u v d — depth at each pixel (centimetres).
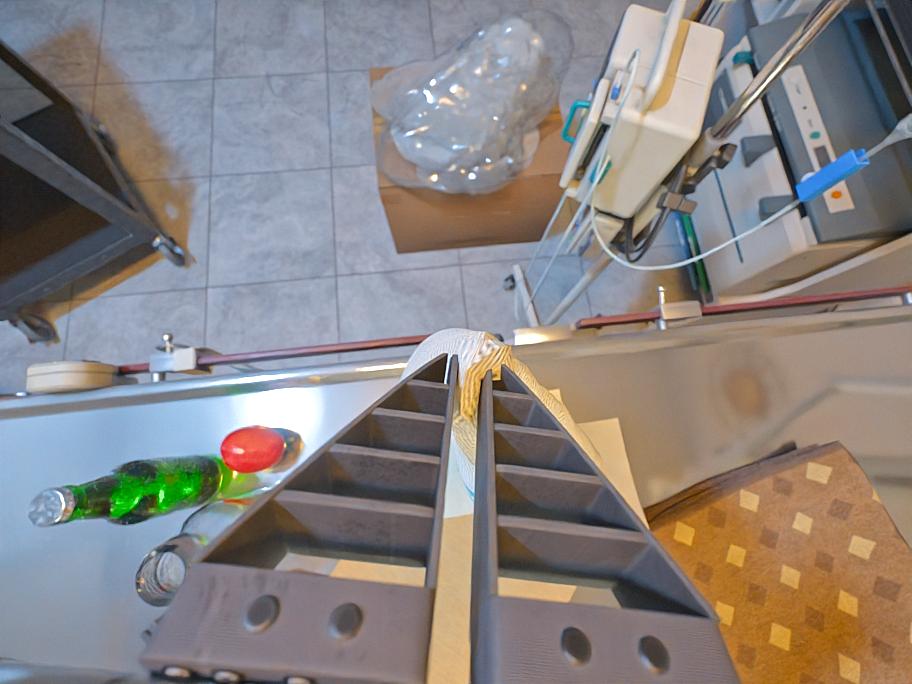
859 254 101.4
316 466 8.2
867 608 44.4
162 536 46.0
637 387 52.1
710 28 46.1
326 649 5.5
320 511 7.5
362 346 54.1
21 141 97.1
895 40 100.0
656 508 48.1
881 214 88.2
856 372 53.6
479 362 11.0
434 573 6.5
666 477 49.5
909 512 49.6
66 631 43.7
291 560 46.0
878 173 90.7
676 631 6.3
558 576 8.6
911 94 77.0
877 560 45.4
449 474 48.5
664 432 50.8
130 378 54.6
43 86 142.3
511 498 9.1
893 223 87.8
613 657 5.9
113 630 43.8
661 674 5.8
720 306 57.3
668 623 6.4
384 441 10.0
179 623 5.6
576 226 70.6
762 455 50.6
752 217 107.0
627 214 57.9
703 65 44.8
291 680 5.5
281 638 5.6
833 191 90.9
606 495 8.6
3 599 44.1
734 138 110.5
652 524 46.4
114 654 43.3
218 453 48.3
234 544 6.8
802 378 53.2
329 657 5.5
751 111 104.6
